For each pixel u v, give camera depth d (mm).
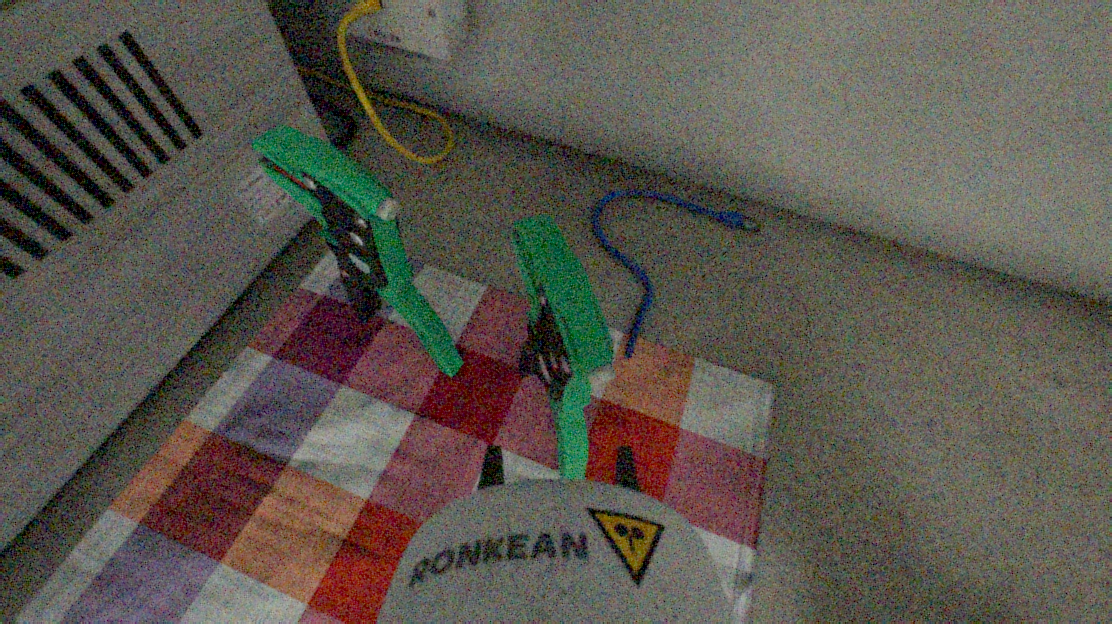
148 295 274
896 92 327
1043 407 339
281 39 303
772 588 266
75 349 247
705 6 326
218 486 278
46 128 206
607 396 323
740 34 332
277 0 453
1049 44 278
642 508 97
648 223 417
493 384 323
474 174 439
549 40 387
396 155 447
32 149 204
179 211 276
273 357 325
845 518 289
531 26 383
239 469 283
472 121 482
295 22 466
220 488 277
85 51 211
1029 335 374
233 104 286
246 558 258
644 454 303
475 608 75
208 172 285
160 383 311
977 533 289
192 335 311
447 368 313
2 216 202
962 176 357
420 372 325
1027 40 280
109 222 242
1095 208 341
